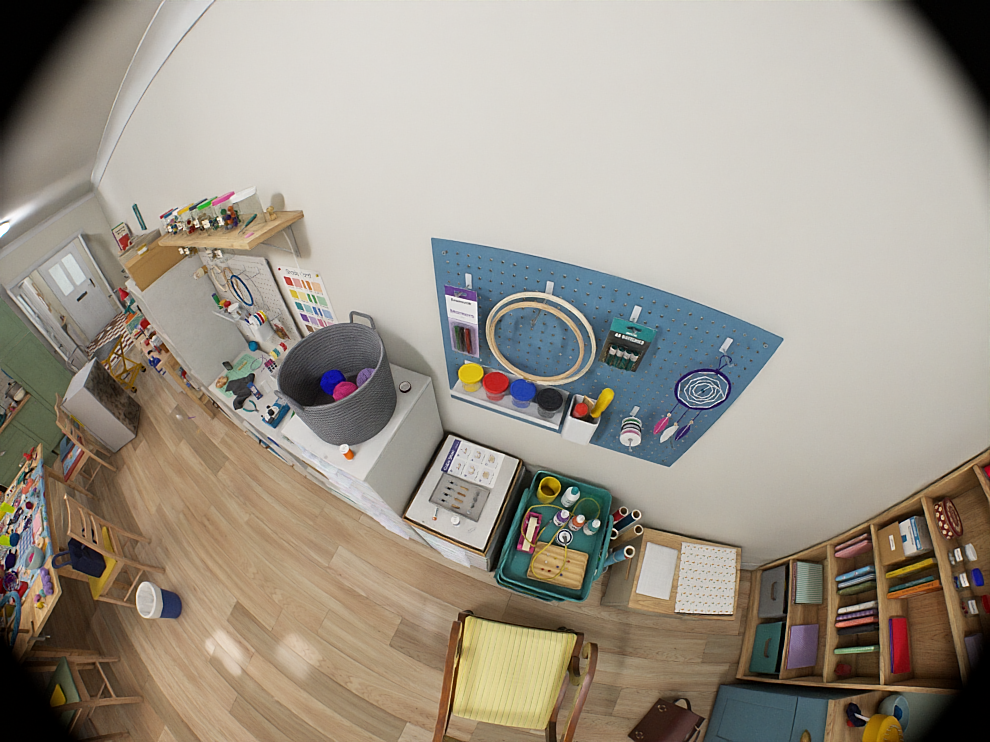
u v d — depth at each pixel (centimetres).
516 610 136.4
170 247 89.6
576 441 79.7
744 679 88.7
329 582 137.3
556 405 73.7
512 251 56.3
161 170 69.4
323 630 117.6
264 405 127.7
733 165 31.2
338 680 99.1
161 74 31.6
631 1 18.8
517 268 58.4
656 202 41.4
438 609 135.0
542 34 27.0
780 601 99.2
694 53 21.5
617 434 84.2
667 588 105.9
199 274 101.0
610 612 133.6
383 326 92.4
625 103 31.8
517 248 57.8
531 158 43.8
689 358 57.2
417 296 77.5
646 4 18.4
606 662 114.1
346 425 72.7
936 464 32.4
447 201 55.0
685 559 114.5
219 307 118.3
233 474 172.2
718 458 78.5
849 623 48.4
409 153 49.1
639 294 52.3
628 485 108.3
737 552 113.1
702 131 29.9
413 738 82.0
